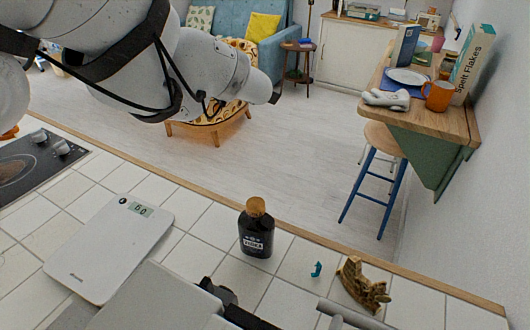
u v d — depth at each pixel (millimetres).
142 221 537
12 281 443
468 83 906
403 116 891
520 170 539
